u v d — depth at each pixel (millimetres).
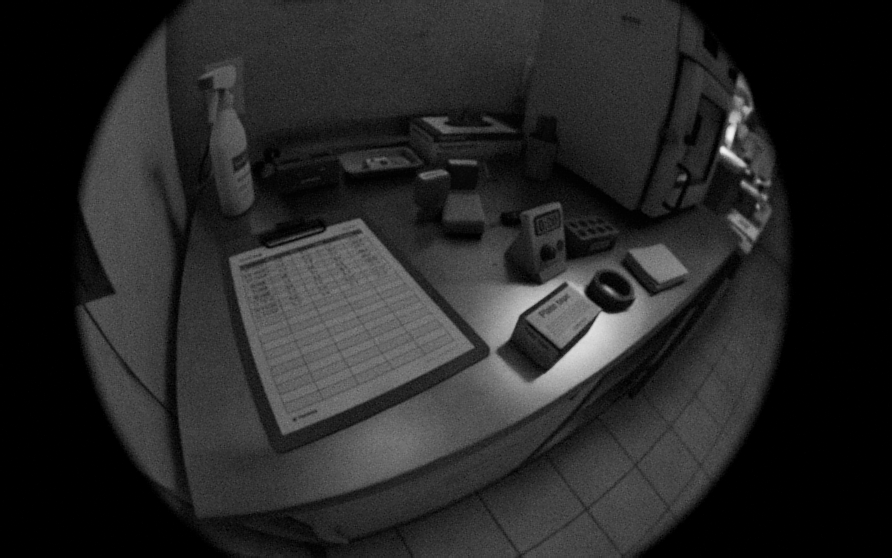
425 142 677
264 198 527
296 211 501
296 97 614
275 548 358
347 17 548
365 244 444
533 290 408
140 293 288
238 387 262
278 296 355
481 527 827
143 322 279
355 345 317
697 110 438
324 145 699
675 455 974
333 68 611
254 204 510
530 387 299
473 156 710
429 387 291
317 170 541
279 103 603
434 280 407
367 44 609
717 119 564
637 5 392
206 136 558
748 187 974
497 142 713
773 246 2520
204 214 477
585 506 865
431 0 592
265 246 416
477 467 542
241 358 284
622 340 351
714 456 912
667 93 432
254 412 246
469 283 408
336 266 405
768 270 2314
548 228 414
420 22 621
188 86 469
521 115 892
